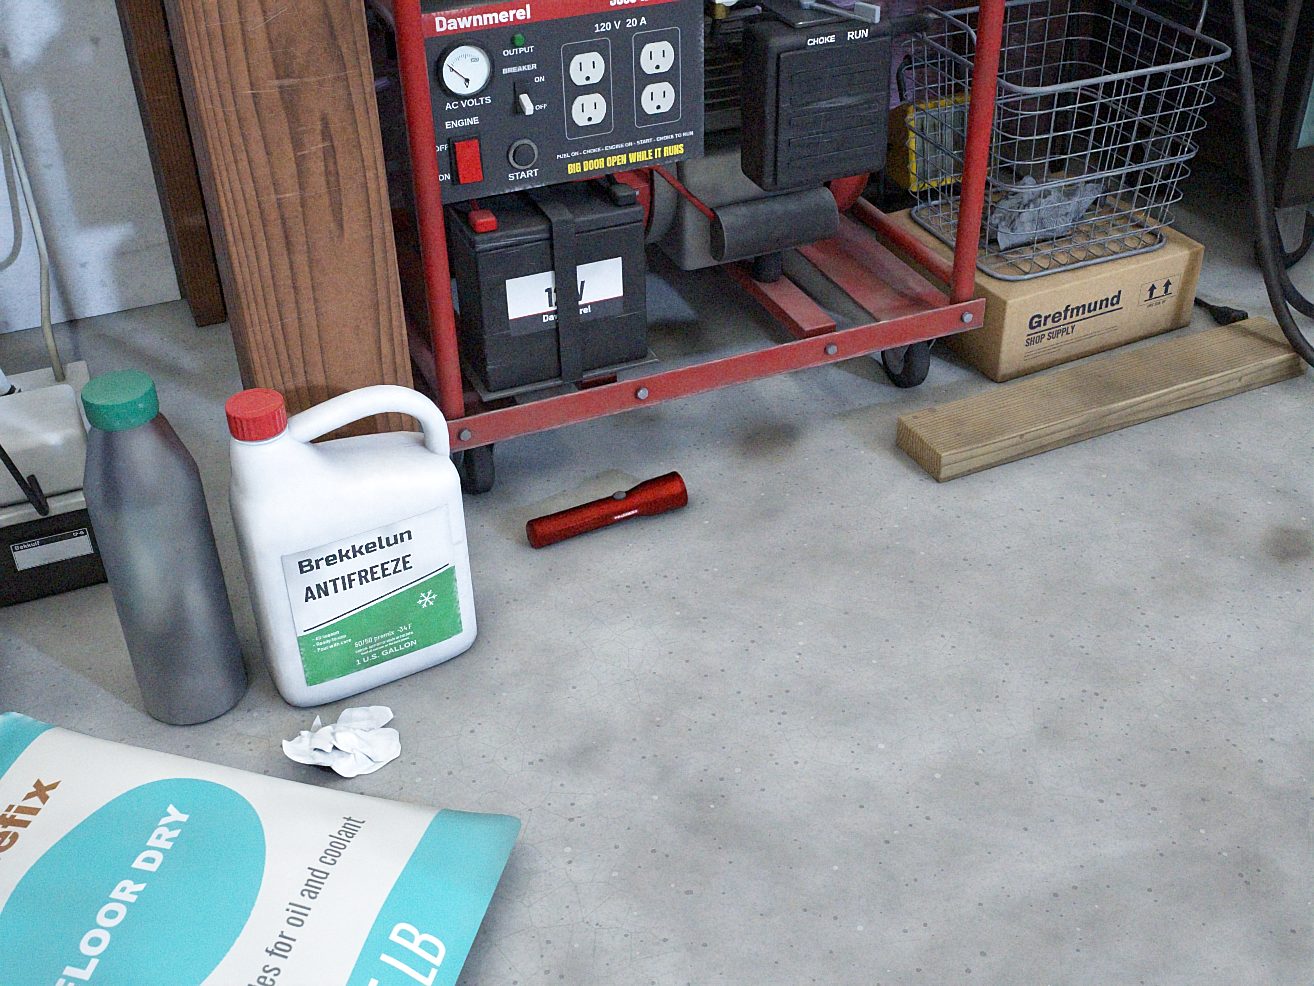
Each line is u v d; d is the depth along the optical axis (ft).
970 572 4.913
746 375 5.255
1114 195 7.325
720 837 3.999
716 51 5.386
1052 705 4.392
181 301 6.587
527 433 5.018
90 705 4.467
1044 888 3.839
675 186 5.281
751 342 6.195
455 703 4.445
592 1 4.463
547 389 5.916
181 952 3.406
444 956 3.540
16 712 4.448
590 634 4.692
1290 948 3.674
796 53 4.782
